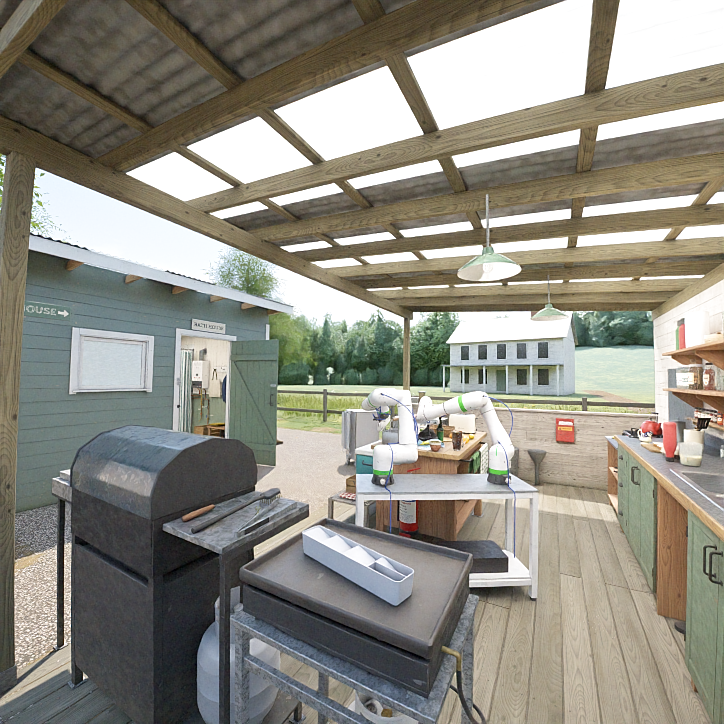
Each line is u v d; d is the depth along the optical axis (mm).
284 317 21151
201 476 1359
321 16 1095
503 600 2149
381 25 1043
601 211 2246
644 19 1005
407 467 2750
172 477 1252
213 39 1198
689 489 1599
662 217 2050
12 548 1463
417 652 696
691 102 1117
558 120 1313
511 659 1678
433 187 2124
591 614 2003
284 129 1630
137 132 1751
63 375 3696
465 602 1002
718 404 2375
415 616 803
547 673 1588
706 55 1095
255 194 2118
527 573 2199
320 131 1690
